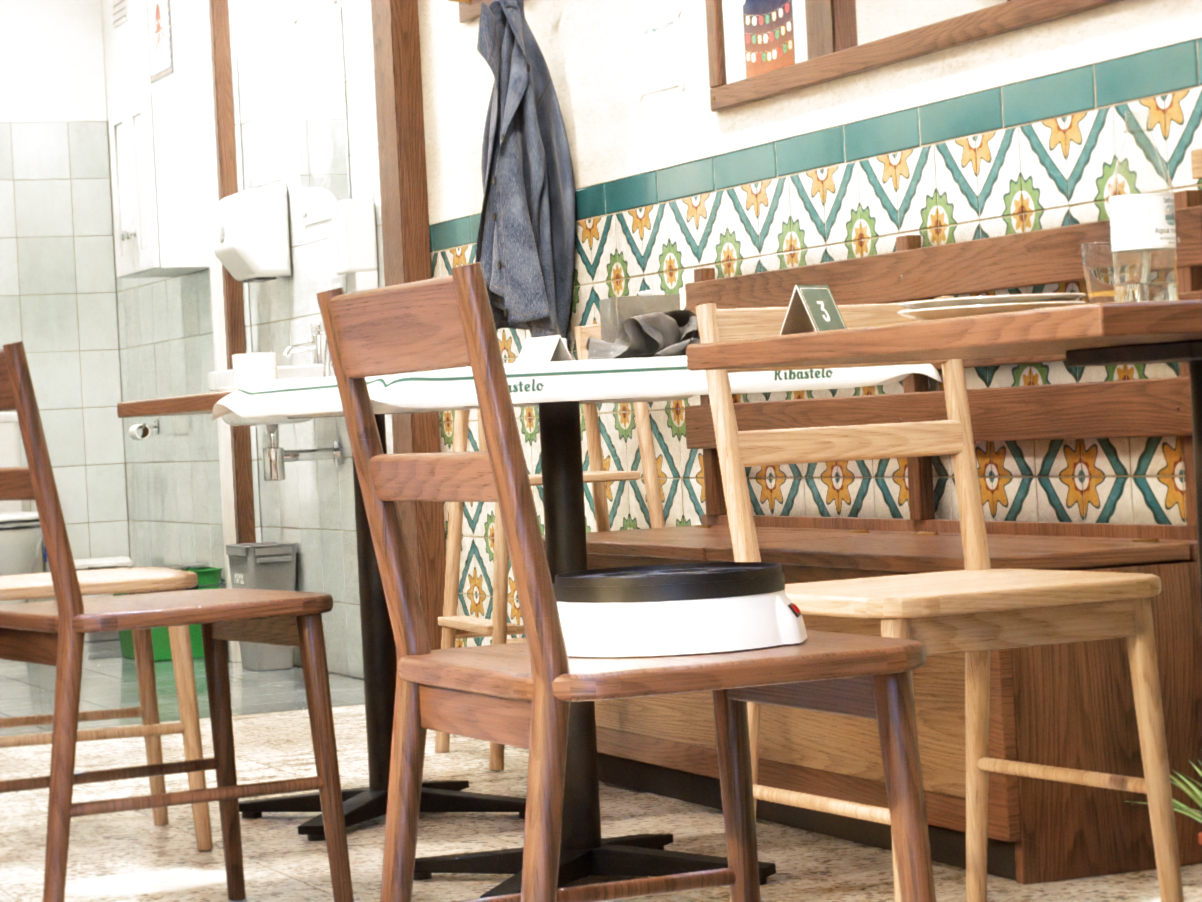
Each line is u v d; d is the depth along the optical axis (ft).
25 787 13.686
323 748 13.175
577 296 21.554
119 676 28.448
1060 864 13.602
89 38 34.545
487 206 21.575
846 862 14.472
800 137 18.111
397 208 24.429
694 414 19.230
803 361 9.775
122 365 34.536
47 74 34.356
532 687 8.437
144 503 33.887
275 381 16.224
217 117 29.363
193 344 31.546
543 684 8.403
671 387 13.133
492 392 8.322
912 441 12.522
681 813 16.561
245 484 29.408
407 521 24.590
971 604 11.108
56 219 34.375
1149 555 13.806
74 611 12.627
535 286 21.290
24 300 34.225
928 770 14.142
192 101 30.383
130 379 34.208
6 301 34.150
